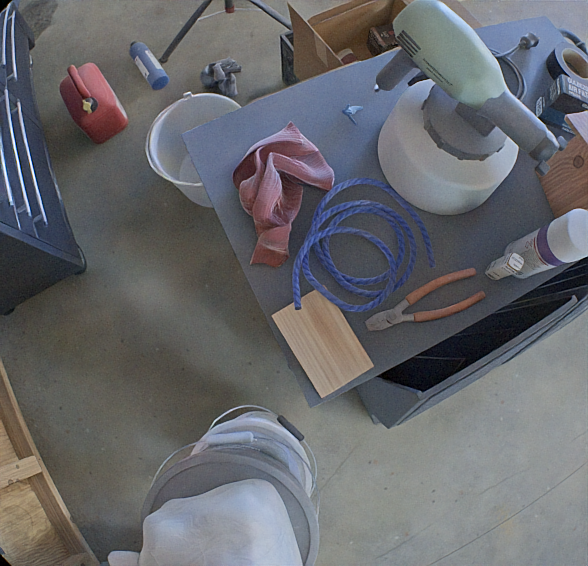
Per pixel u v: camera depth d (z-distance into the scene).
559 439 1.446
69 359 1.461
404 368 1.071
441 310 0.692
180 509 0.596
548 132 0.505
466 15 1.140
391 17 1.273
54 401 1.437
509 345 0.598
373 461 1.432
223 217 0.720
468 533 1.393
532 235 0.626
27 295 1.299
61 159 1.570
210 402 1.452
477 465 1.432
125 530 1.374
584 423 1.455
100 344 1.472
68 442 1.416
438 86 0.597
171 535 0.534
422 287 0.697
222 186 0.728
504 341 0.911
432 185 0.642
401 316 0.690
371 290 0.707
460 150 0.586
